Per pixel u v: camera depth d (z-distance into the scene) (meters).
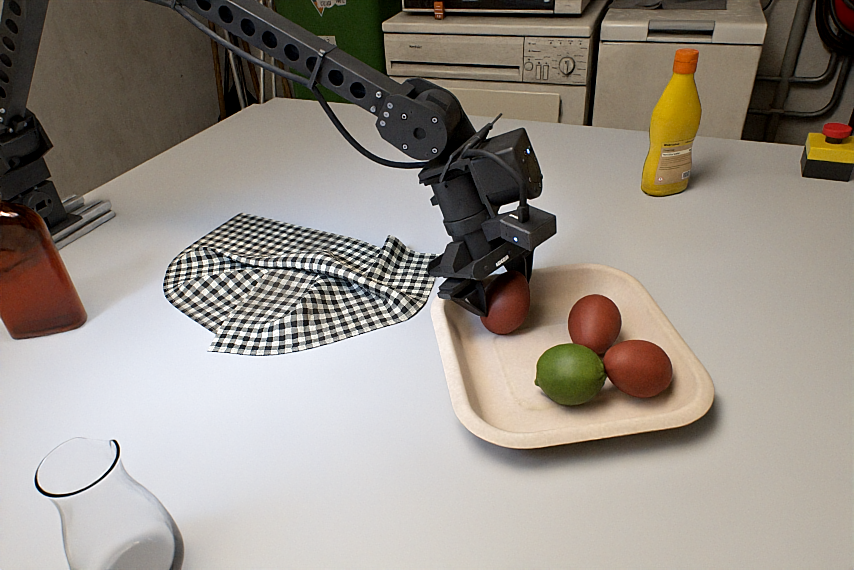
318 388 0.705
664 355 0.635
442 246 0.942
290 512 0.573
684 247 0.899
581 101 1.753
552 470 0.594
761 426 0.622
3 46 0.788
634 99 1.738
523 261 0.743
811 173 1.046
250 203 1.101
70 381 0.741
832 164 1.026
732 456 0.594
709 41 1.595
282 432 0.654
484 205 0.695
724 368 0.692
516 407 0.660
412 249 0.940
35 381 0.744
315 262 0.856
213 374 0.735
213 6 0.664
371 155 0.722
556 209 1.015
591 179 1.097
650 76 1.691
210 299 0.858
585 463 0.598
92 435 0.667
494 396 0.676
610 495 0.567
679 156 0.994
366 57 2.297
